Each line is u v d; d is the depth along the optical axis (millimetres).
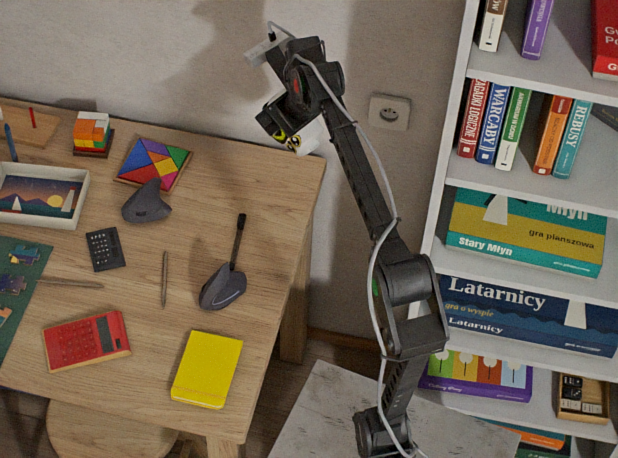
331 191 2396
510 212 1990
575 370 2133
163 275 2059
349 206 2421
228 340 1961
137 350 1954
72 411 2188
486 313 2141
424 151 2228
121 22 2139
